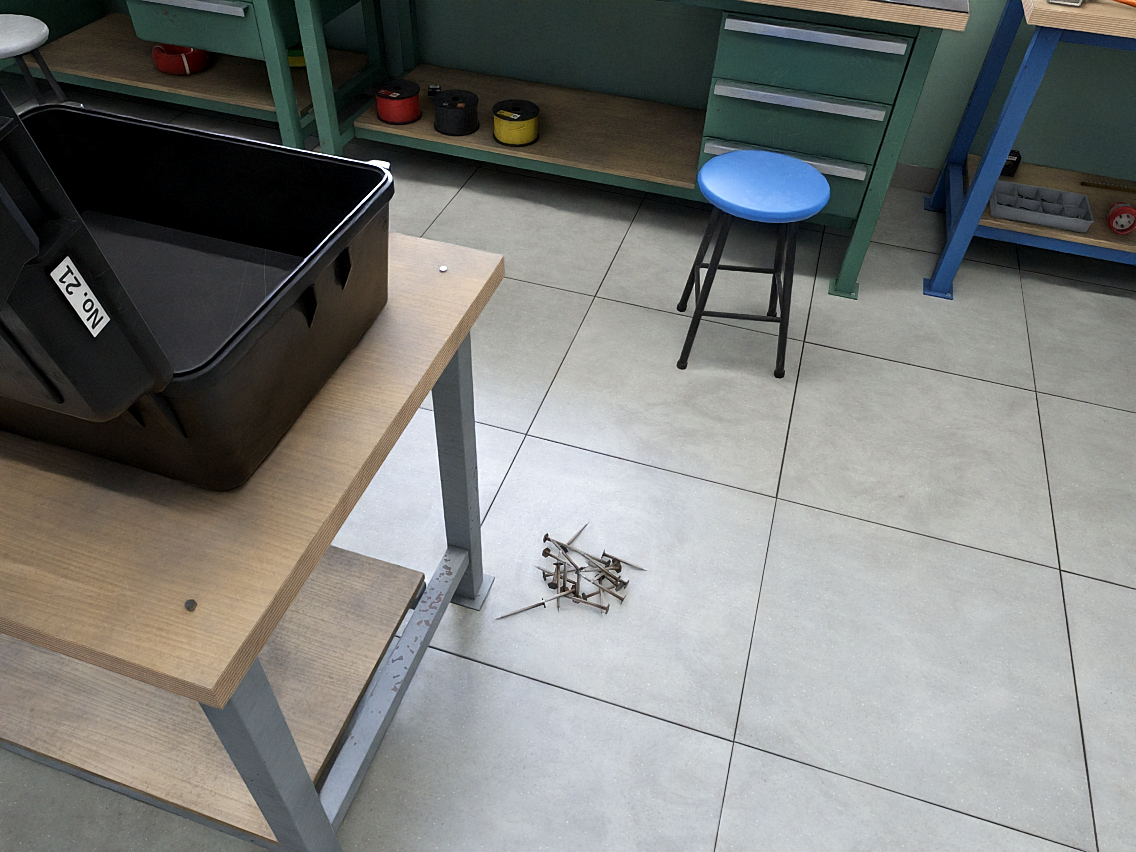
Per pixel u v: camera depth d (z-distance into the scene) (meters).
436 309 1.074
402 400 0.950
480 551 1.600
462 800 1.379
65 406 0.628
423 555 1.730
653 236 2.638
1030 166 2.658
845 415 2.076
